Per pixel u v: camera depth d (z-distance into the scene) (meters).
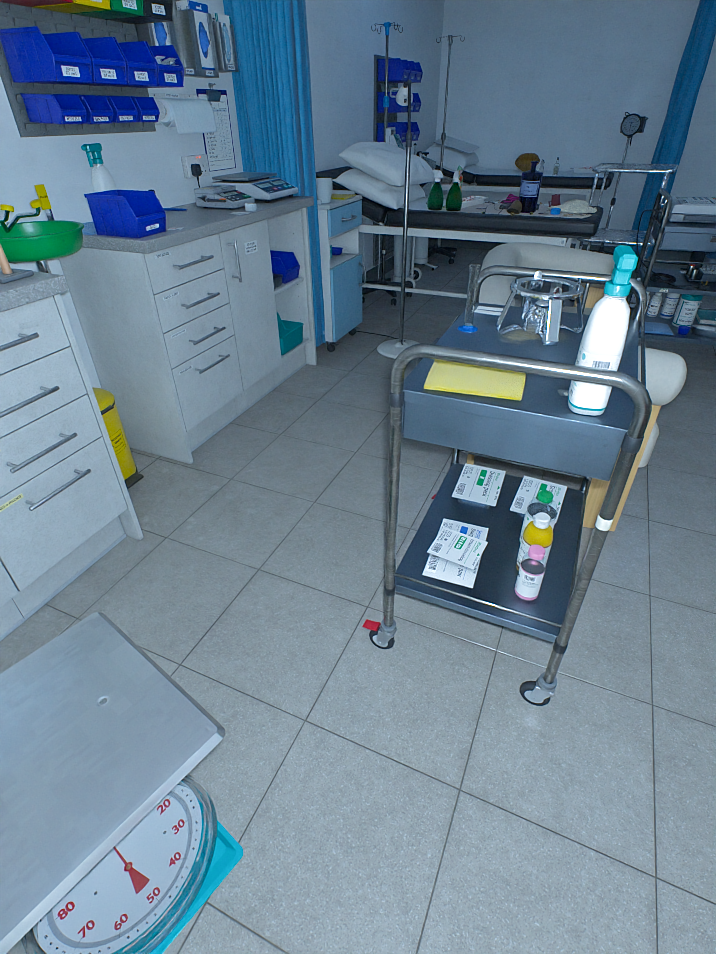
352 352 3.232
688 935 0.930
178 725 0.810
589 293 2.540
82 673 0.888
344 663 1.402
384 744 1.220
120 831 0.695
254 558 1.740
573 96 4.600
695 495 1.988
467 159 4.783
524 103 4.771
